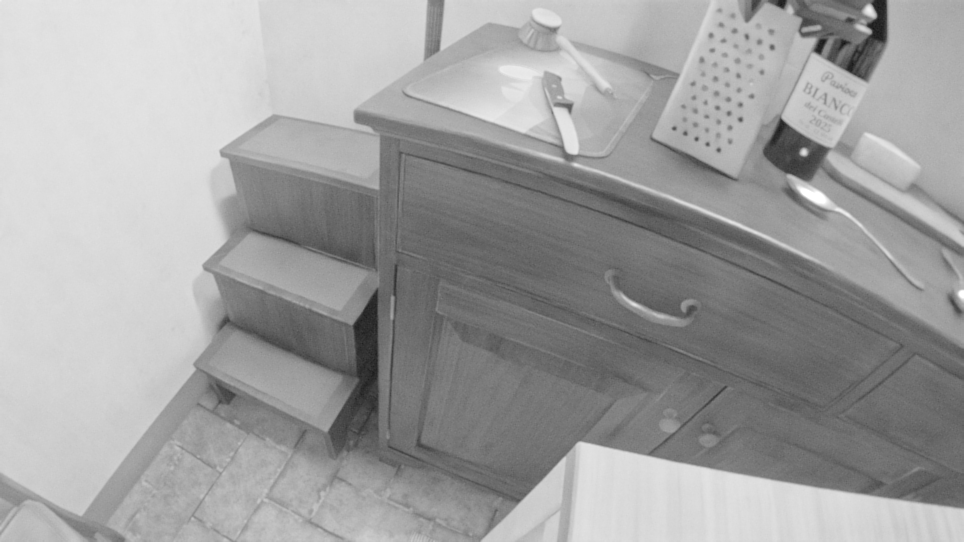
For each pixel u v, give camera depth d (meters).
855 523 0.141
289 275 0.916
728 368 0.430
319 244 0.952
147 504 0.989
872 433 0.372
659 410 0.532
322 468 1.091
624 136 0.389
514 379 0.624
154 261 0.870
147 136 0.727
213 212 0.993
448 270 0.523
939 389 0.285
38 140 0.526
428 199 0.462
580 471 0.168
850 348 0.329
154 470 1.051
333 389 0.993
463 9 0.686
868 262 0.293
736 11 0.266
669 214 0.330
